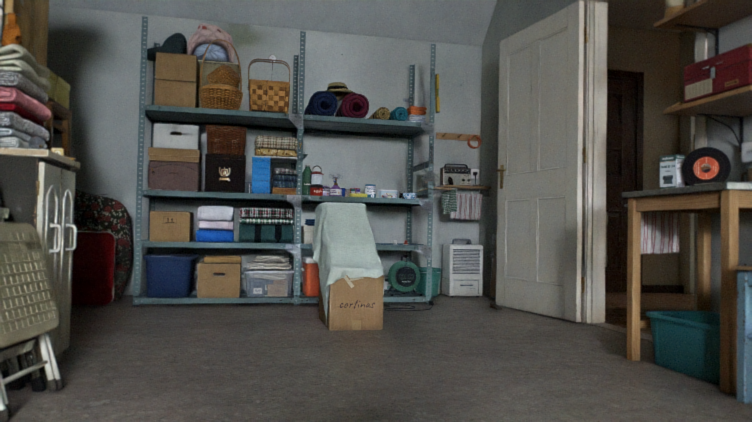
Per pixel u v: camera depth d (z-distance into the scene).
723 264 2.103
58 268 2.220
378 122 4.442
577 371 2.362
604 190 3.724
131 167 4.749
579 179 3.694
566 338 3.120
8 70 2.045
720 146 2.675
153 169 4.111
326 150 5.103
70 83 4.664
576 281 3.670
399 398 1.926
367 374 2.242
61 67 4.652
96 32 4.715
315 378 2.165
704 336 2.236
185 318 3.547
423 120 4.561
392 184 5.227
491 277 4.889
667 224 2.744
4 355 1.719
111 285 4.052
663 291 5.797
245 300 4.195
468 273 5.067
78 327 3.155
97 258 4.013
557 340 3.054
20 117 2.093
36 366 1.833
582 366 2.455
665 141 5.857
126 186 4.738
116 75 4.741
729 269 2.079
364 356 2.566
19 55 2.057
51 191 2.116
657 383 2.193
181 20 4.862
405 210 5.247
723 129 2.661
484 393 2.007
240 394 1.935
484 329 3.361
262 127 4.836
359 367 2.355
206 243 4.145
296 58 4.913
